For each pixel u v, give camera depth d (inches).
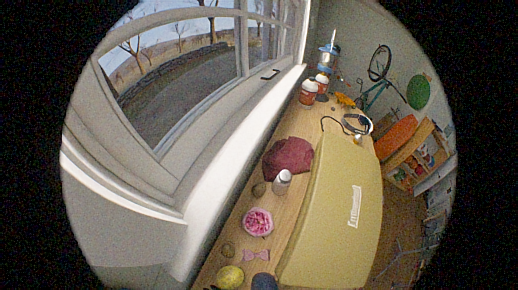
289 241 12.11
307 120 24.54
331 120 25.28
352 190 12.24
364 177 13.13
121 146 3.03
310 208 11.43
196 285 8.84
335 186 12.59
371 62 33.46
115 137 2.57
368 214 10.39
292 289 9.23
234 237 13.22
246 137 10.53
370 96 52.89
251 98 13.98
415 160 30.59
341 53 42.61
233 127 11.18
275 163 16.64
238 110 12.73
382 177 55.13
